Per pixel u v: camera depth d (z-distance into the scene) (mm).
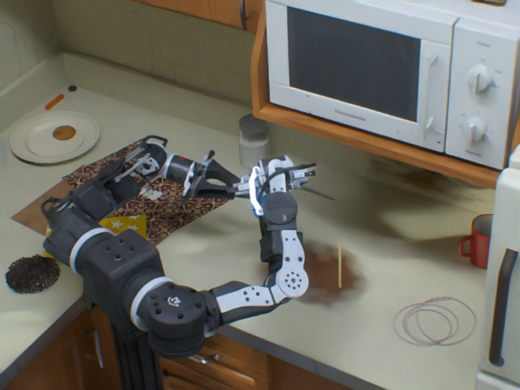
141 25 2764
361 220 2483
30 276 2356
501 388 1838
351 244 2418
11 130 2842
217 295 1890
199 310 1842
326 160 2649
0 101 2795
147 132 2807
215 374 2398
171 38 2732
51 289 2343
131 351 2031
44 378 2335
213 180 2629
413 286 2300
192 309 1838
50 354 2321
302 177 2139
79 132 2811
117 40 2842
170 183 2625
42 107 2924
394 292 2288
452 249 2389
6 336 2235
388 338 2182
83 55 2939
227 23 2164
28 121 2837
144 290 1876
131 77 2861
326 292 2297
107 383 2604
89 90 2983
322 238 2439
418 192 2548
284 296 1928
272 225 1969
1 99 2796
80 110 2904
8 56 2804
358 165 2602
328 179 2612
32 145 2774
